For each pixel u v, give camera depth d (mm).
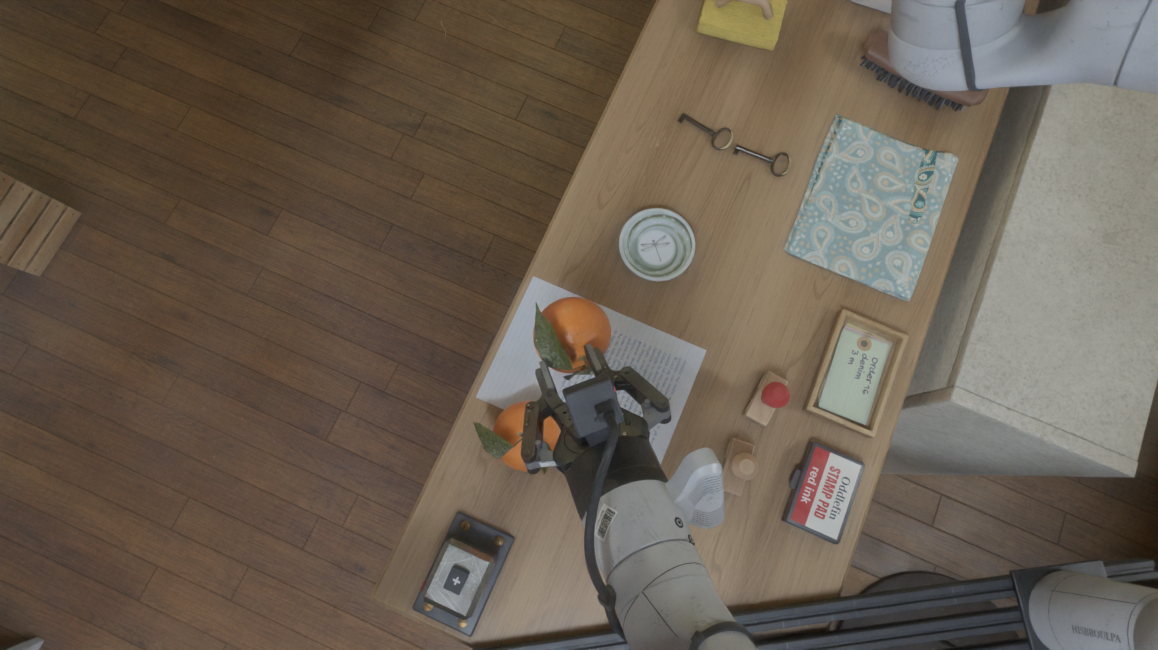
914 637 747
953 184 891
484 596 764
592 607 768
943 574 1618
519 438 738
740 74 923
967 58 386
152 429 1668
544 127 1866
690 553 466
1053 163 878
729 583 776
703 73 923
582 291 851
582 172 888
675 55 928
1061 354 822
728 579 777
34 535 1610
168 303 1739
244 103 1868
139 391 1688
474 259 1777
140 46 1902
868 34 940
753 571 779
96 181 1811
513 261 1778
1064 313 833
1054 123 891
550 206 1814
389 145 1847
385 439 1670
